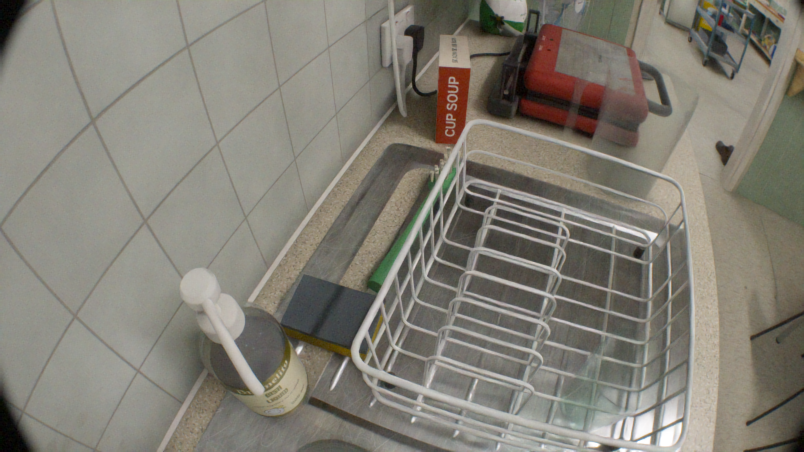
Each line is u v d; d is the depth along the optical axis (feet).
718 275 4.996
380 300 1.081
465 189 1.789
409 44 1.985
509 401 1.260
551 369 1.252
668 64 10.042
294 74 1.355
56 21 0.451
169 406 1.100
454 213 1.717
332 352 1.374
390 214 1.802
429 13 2.432
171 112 0.882
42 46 0.444
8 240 0.477
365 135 2.117
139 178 0.841
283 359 0.974
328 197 1.870
